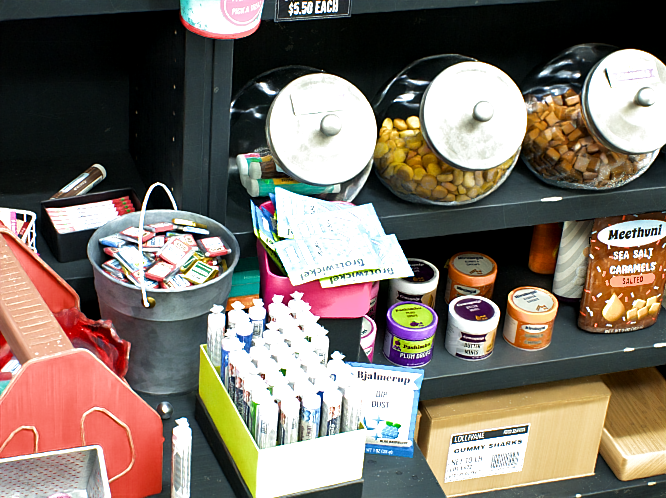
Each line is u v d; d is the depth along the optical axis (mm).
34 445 1583
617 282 2284
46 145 2166
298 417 1624
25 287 1642
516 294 2285
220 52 1817
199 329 1803
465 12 2266
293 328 1722
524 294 2286
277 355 1693
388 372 1727
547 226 2409
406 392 1737
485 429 2360
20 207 2056
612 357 2299
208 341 1747
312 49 2218
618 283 2285
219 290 1792
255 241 1982
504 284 2425
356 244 1799
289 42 2200
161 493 1707
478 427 2353
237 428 1675
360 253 1787
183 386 1850
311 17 1832
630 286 2291
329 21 2202
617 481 2477
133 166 2170
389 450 1786
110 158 2185
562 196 2107
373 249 1801
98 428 1613
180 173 1900
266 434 1614
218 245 1829
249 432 1640
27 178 2121
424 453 2361
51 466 1487
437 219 2056
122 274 1785
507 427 2370
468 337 2226
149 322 1776
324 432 1650
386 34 2244
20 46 2074
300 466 1651
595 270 2275
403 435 1770
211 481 1729
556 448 2429
